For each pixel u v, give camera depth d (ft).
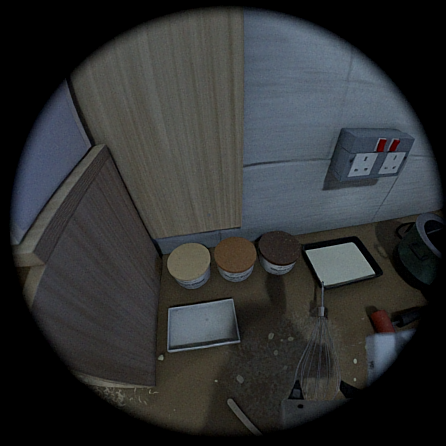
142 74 0.675
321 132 1.024
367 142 0.935
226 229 1.482
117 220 0.869
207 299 1.288
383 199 1.516
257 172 1.156
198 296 1.305
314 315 1.175
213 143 0.930
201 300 1.285
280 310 1.213
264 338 1.098
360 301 1.211
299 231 1.643
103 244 0.723
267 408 0.841
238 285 1.352
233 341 1.050
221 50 0.660
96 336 0.572
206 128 0.873
